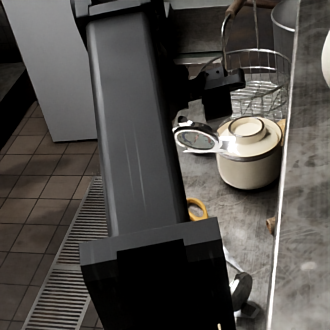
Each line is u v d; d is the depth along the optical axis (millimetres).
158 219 352
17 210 2381
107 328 373
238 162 985
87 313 1904
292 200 283
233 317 379
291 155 310
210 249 337
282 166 305
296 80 366
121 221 354
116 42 427
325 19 423
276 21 1548
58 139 2689
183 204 358
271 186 1038
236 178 1011
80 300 1951
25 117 2951
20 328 1903
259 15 1991
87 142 2679
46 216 2320
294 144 316
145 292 387
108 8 439
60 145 2698
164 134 382
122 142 383
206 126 696
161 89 403
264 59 1752
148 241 341
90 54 427
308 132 323
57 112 2590
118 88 406
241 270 891
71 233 2217
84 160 2573
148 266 372
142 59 416
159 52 484
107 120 393
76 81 2474
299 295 239
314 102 344
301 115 336
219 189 1056
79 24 444
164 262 371
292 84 364
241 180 1009
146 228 350
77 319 1891
